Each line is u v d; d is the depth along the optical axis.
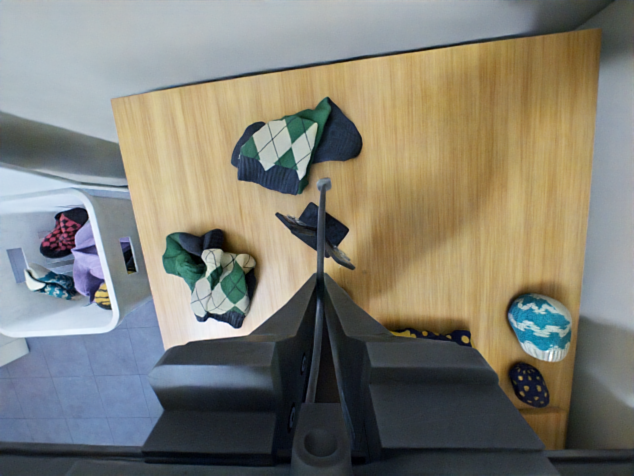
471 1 0.209
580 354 0.287
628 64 0.216
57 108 0.317
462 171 0.250
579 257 0.256
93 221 0.458
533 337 0.237
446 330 0.281
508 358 0.282
